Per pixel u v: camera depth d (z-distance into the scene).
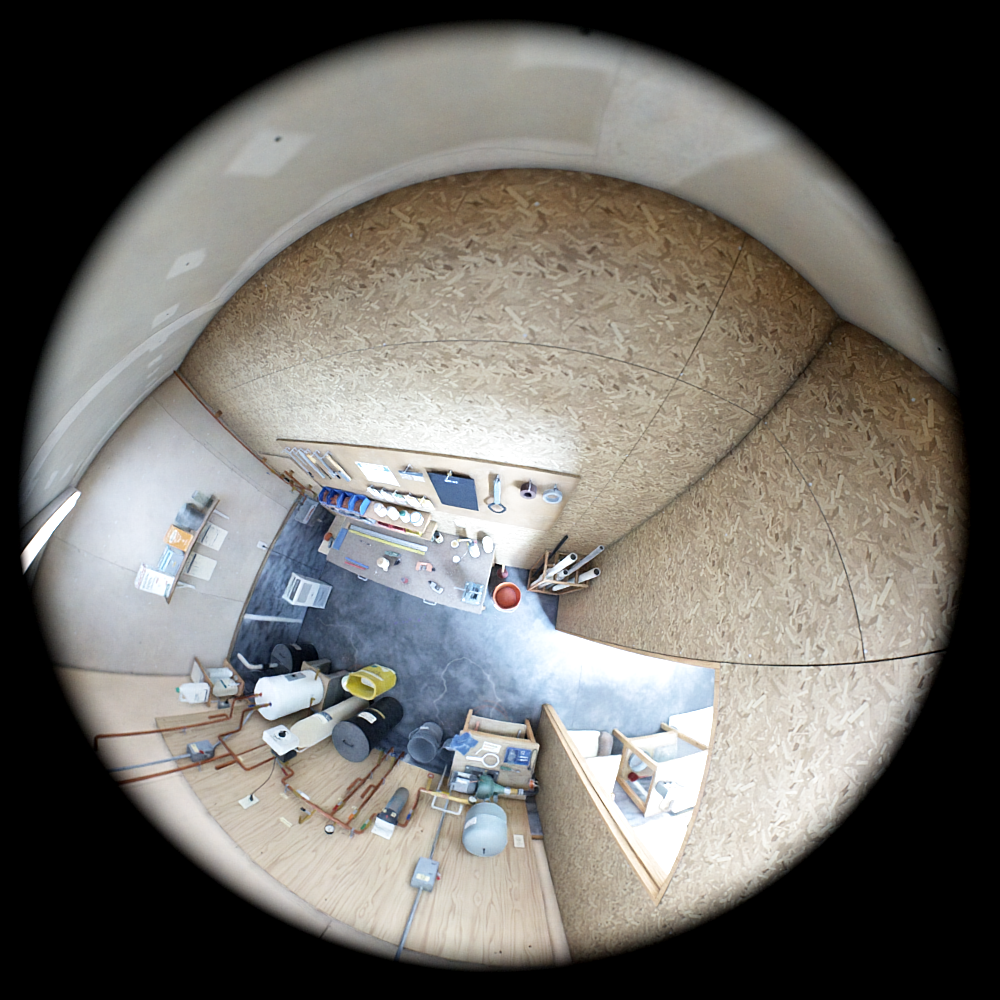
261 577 1.403
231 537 1.104
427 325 0.398
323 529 2.349
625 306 0.279
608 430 0.561
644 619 0.742
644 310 0.271
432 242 0.234
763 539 0.302
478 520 1.376
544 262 0.251
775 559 0.254
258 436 1.023
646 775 0.735
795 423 0.213
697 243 0.124
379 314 0.373
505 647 1.948
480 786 0.713
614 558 1.202
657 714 1.313
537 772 0.949
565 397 0.509
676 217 0.105
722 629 0.352
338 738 0.794
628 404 0.469
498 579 2.383
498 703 1.598
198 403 0.651
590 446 0.634
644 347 0.335
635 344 0.337
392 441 0.824
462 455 0.820
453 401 0.597
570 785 0.551
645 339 0.320
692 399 0.385
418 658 1.851
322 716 0.880
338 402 0.661
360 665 1.731
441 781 0.809
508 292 0.315
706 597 0.455
